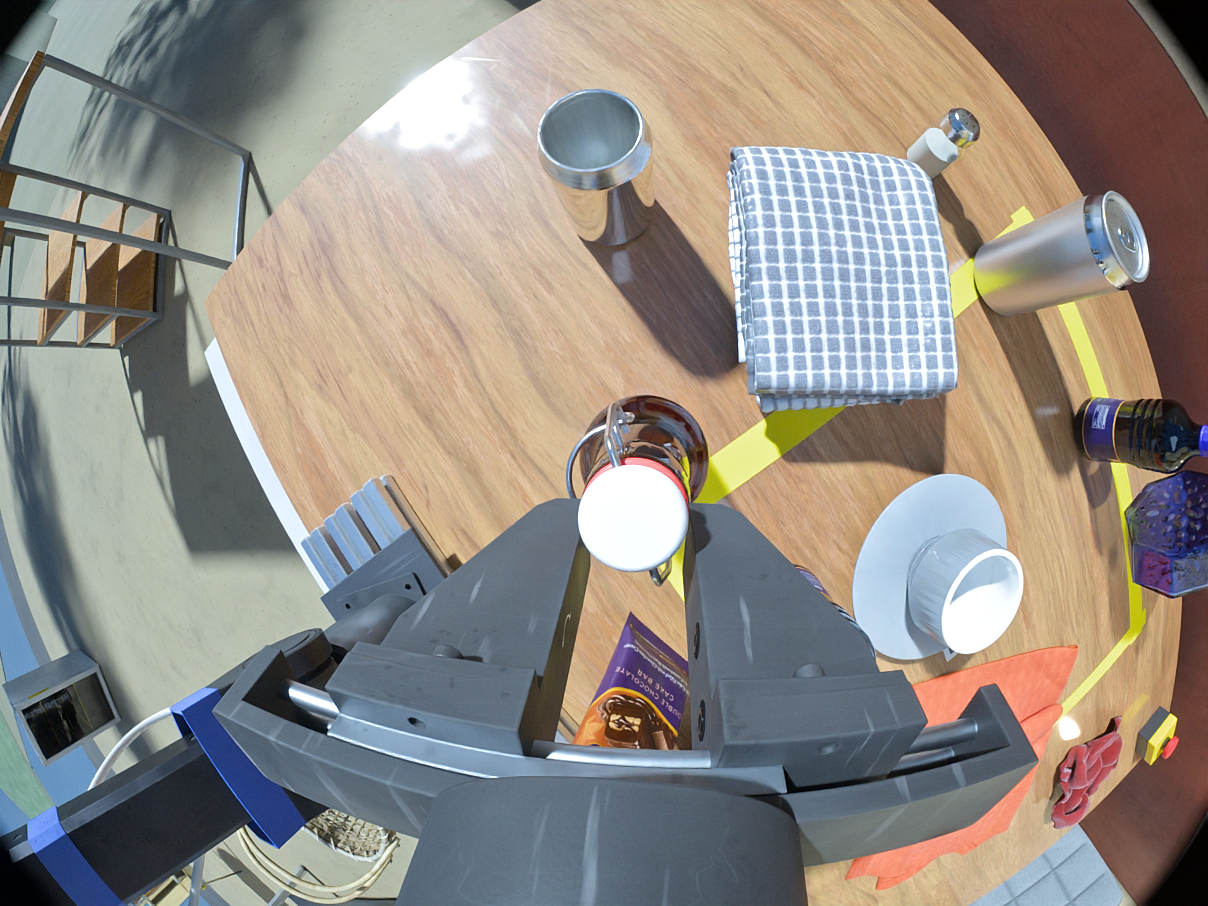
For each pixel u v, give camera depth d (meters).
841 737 0.053
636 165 0.217
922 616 0.257
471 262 0.338
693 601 0.108
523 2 0.965
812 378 0.258
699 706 0.081
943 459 0.305
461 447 0.353
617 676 0.279
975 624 0.255
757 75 0.290
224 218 1.164
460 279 0.340
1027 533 0.297
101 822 0.070
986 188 0.271
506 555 0.111
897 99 0.273
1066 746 0.299
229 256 1.172
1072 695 0.296
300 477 0.378
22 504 1.762
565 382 0.338
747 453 0.326
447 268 0.341
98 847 0.060
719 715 0.061
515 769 0.058
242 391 0.380
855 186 0.232
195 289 1.206
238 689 0.062
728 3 0.282
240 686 0.063
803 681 0.064
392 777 0.053
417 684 0.065
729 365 0.322
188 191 1.184
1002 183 0.266
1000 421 0.293
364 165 0.341
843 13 0.266
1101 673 0.286
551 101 0.315
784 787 0.052
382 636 0.274
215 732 0.147
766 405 0.299
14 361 1.644
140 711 1.618
